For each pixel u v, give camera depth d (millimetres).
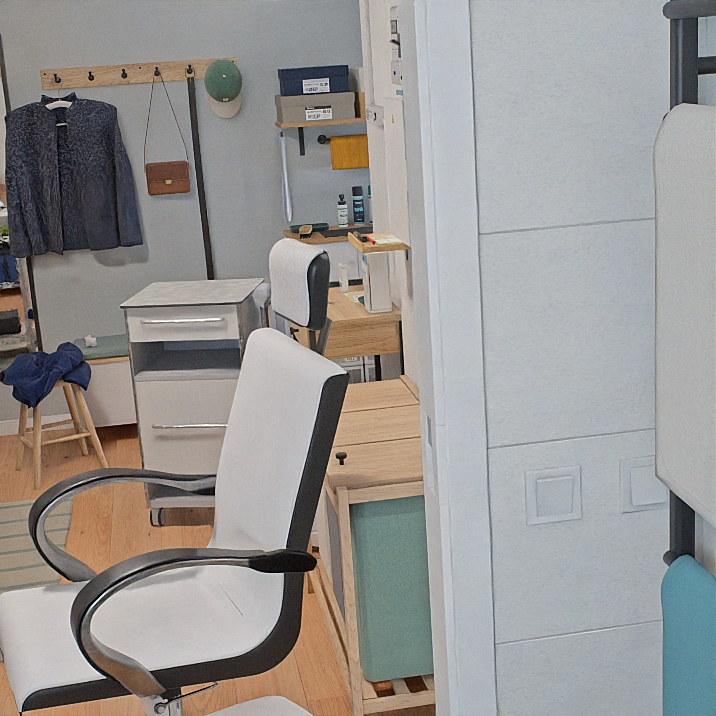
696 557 1778
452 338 1623
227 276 5903
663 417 1568
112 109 5536
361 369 5753
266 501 2676
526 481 1696
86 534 4591
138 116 5652
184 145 5720
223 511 2944
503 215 1603
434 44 1526
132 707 3346
